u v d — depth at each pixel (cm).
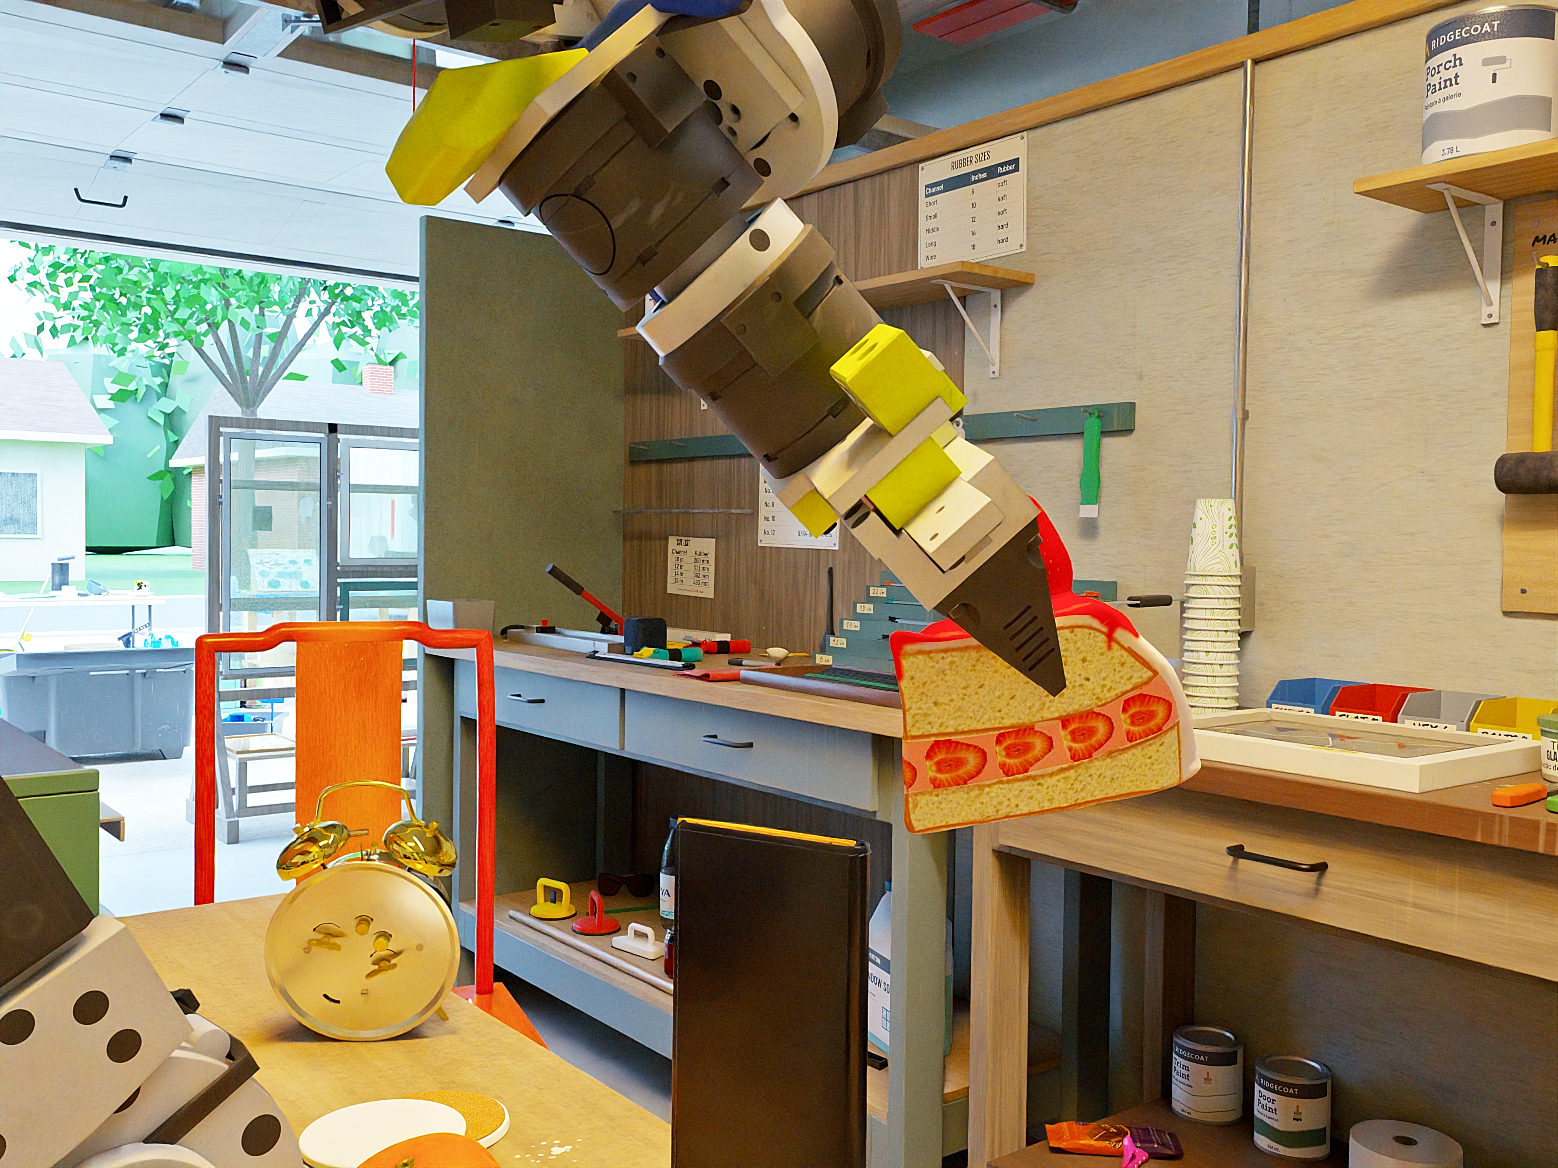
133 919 112.9
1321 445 223.9
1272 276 230.6
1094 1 415.5
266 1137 31.3
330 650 211.6
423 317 353.7
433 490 355.8
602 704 292.7
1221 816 175.2
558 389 376.5
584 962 303.4
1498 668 202.6
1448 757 160.8
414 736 585.2
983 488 37.2
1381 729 188.2
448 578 359.0
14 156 406.0
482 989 219.1
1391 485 214.9
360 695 214.2
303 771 211.4
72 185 426.0
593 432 383.5
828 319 40.6
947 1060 249.8
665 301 42.1
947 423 40.8
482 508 364.2
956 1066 247.0
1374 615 217.2
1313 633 225.2
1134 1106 253.8
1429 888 154.6
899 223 300.6
